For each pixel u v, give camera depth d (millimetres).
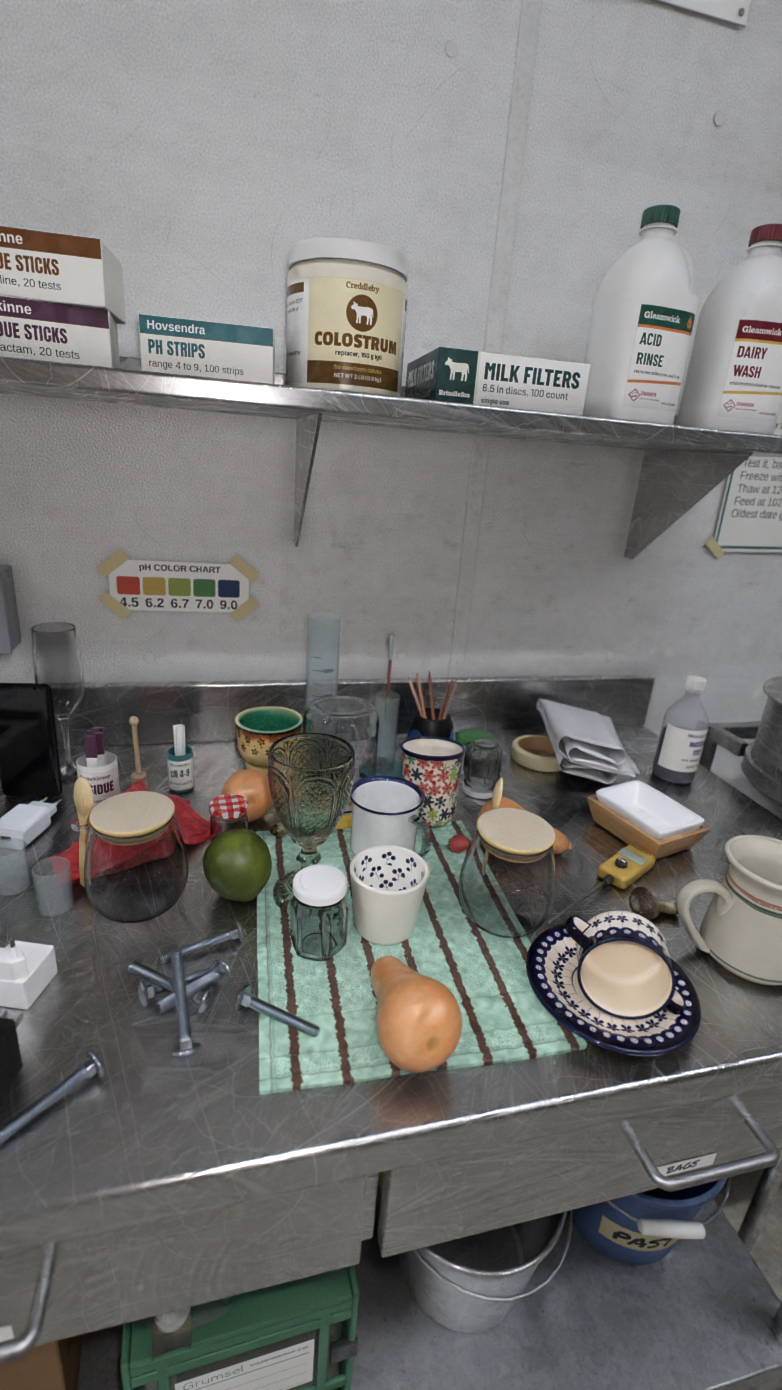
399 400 687
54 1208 403
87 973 575
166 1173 424
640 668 1223
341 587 1022
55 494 877
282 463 934
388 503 993
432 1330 870
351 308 689
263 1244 483
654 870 789
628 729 1215
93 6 716
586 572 1121
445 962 614
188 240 813
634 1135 554
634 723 1233
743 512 1150
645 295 785
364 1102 480
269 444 921
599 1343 870
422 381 797
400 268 706
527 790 958
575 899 724
